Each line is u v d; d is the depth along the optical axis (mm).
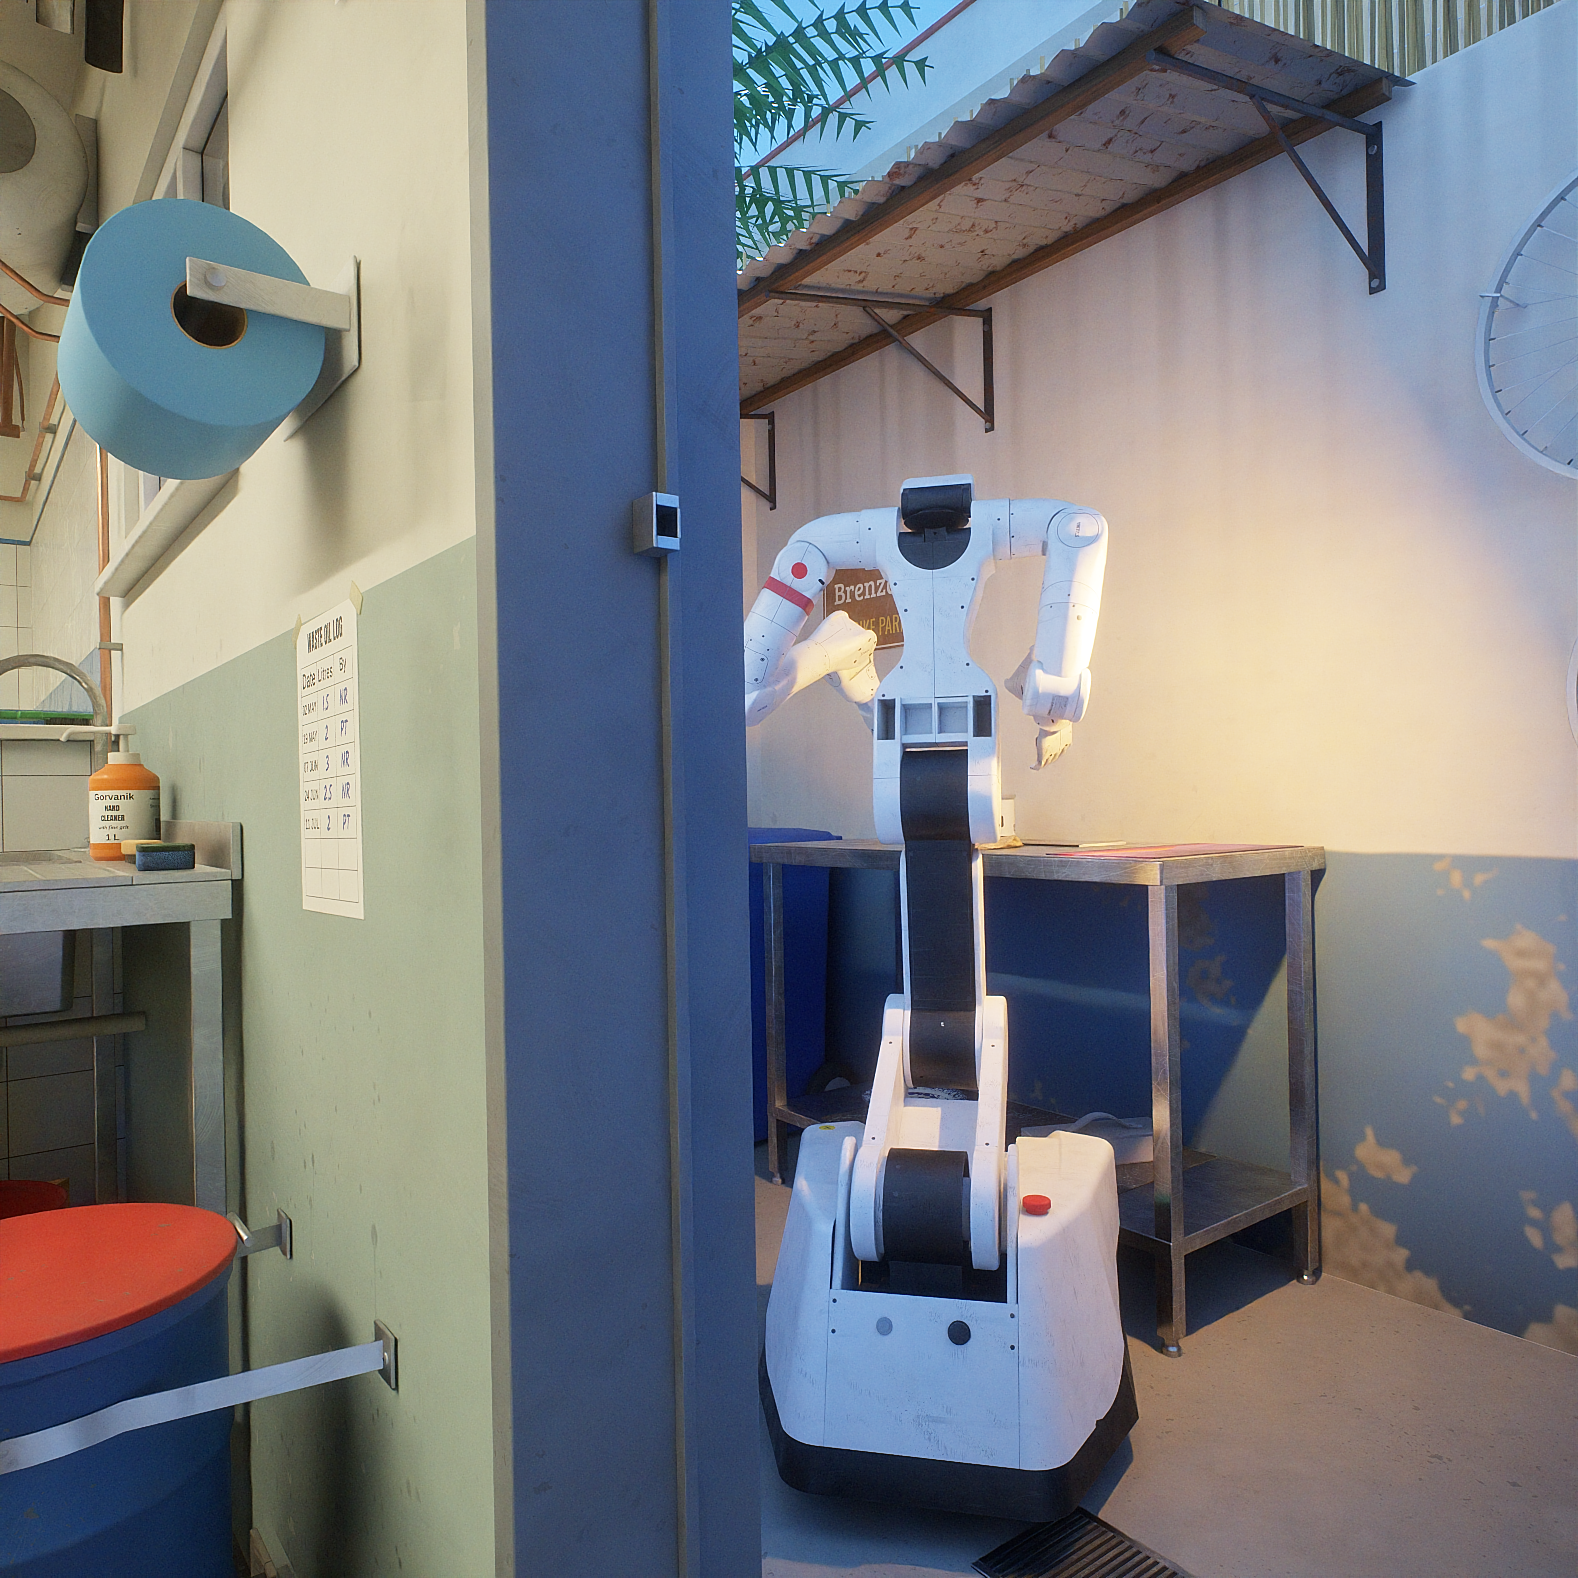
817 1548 1468
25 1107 2233
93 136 2481
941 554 1875
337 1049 1101
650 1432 836
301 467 1179
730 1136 883
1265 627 2346
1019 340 2861
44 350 3622
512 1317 772
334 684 1089
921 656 1854
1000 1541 1475
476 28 785
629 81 841
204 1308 971
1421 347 2095
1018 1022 2894
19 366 4122
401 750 940
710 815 876
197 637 1644
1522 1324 1983
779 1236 2514
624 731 831
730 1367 880
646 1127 838
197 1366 960
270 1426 1347
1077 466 2723
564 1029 799
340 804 1079
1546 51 1927
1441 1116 2085
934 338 3101
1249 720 2377
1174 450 2511
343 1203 1092
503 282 779
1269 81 2007
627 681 833
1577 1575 1391
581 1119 806
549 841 794
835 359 3259
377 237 973
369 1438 1037
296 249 1183
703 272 879
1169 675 2529
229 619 1469
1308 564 2271
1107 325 2648
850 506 3392
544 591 794
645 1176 837
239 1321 1477
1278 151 2213
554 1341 791
